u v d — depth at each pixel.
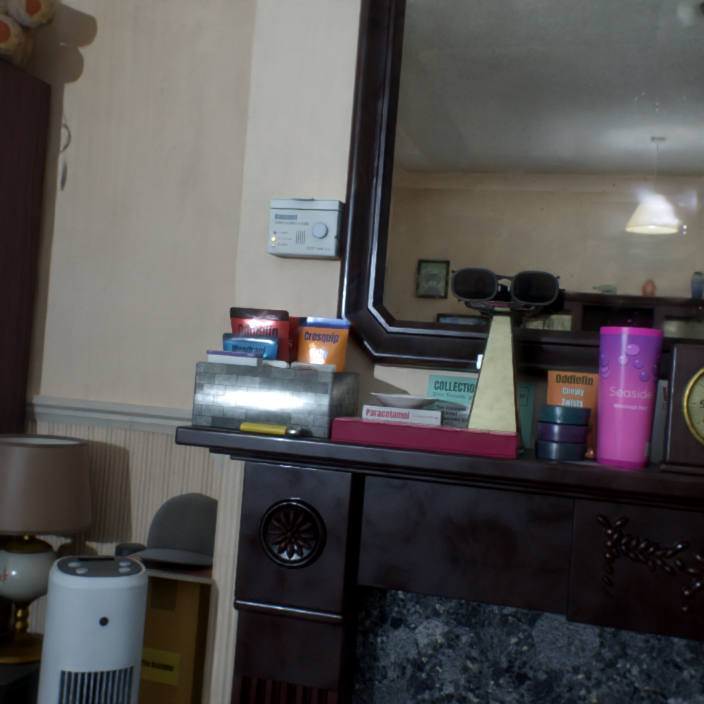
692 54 1.241
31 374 2.072
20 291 1.998
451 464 1.107
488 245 1.303
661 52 1.251
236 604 1.269
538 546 1.192
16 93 1.942
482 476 1.099
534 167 1.290
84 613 1.219
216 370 1.219
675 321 1.234
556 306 1.275
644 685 1.220
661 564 1.133
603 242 1.262
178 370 1.980
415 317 1.326
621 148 1.260
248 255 1.410
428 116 1.332
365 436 1.219
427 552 1.229
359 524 1.255
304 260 1.386
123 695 1.250
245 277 1.410
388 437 1.209
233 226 1.958
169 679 1.471
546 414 1.129
